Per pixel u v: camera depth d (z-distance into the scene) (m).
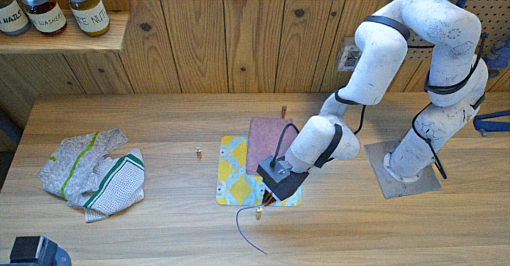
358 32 0.817
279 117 1.260
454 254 1.032
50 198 1.061
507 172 1.187
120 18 0.958
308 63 1.196
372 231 1.056
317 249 1.020
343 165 1.170
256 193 1.098
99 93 1.277
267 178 0.833
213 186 1.107
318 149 0.866
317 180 1.136
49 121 1.204
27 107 1.325
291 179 0.907
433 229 1.069
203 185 1.108
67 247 0.989
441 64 0.804
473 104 0.928
